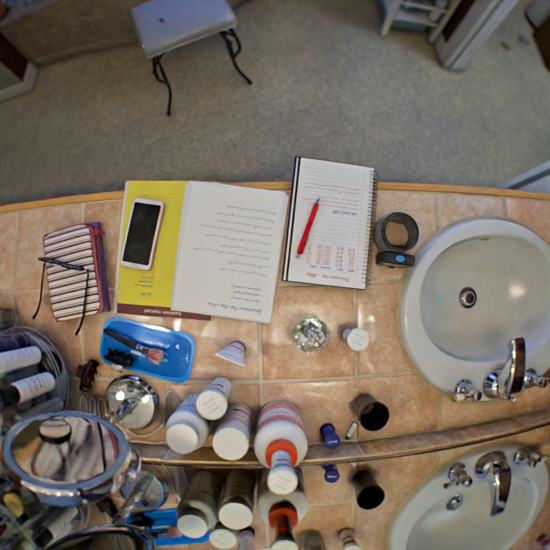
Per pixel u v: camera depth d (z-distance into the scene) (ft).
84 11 4.071
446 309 2.832
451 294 2.848
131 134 5.151
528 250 2.502
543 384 2.127
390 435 2.361
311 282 2.338
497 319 2.810
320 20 5.305
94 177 5.110
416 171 5.188
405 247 2.257
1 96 5.025
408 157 5.197
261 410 2.303
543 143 5.272
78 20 4.243
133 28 4.788
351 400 2.367
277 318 2.387
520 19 5.443
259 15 5.294
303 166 2.367
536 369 2.340
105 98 5.179
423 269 2.364
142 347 2.265
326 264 2.344
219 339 2.375
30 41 4.355
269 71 5.234
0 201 5.069
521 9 5.469
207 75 5.217
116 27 4.666
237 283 2.383
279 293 2.396
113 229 2.399
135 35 4.982
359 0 5.348
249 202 2.407
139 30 3.600
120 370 2.263
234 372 2.366
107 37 4.879
